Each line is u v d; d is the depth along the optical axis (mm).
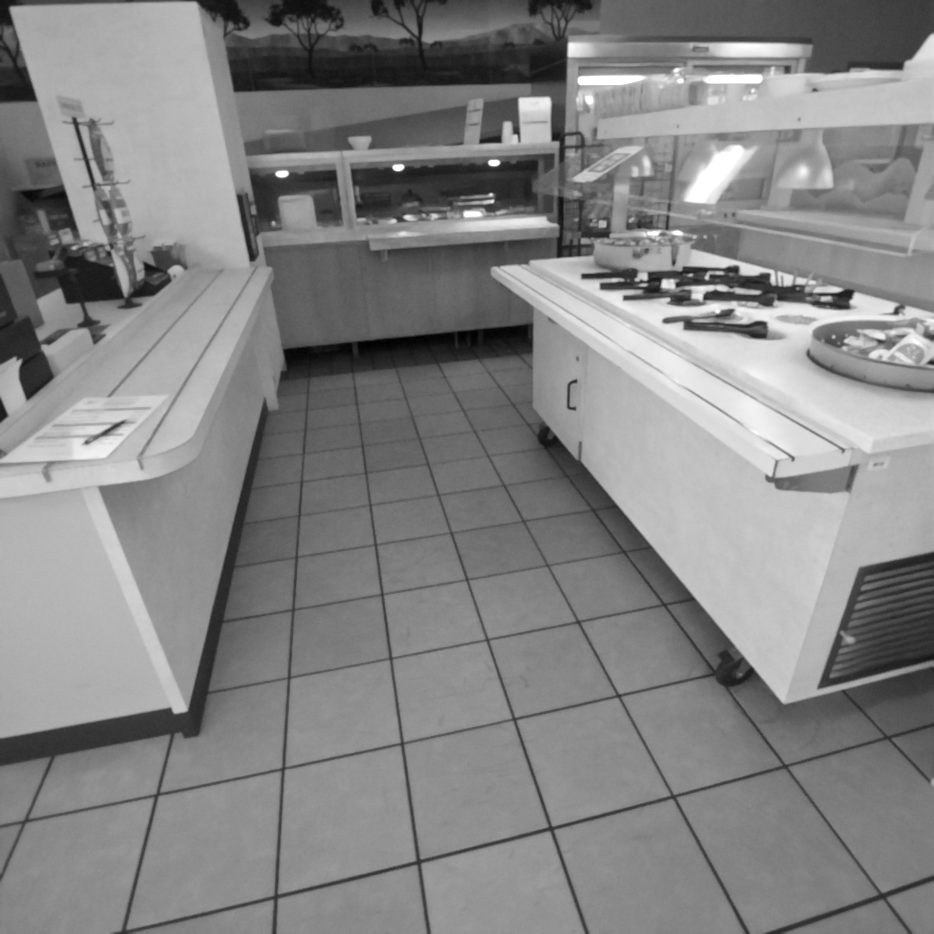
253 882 1265
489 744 1548
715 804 1379
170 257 2966
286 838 1348
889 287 2827
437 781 1461
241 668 1812
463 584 2126
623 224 2800
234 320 2183
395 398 3756
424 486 2757
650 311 1904
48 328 2209
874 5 6347
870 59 6608
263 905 1224
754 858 1268
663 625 1905
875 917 1155
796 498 1295
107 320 2279
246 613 2032
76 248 2529
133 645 1453
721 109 1782
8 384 1313
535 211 4549
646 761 1485
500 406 3572
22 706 1464
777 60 4161
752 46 4045
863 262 2951
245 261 3241
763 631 1475
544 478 2780
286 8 5275
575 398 2490
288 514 2587
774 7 6147
